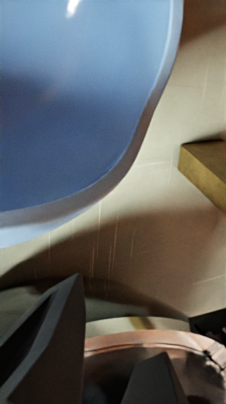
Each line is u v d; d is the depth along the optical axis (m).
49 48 0.184
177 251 0.278
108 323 0.196
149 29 0.161
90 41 0.181
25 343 0.125
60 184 0.165
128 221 0.256
